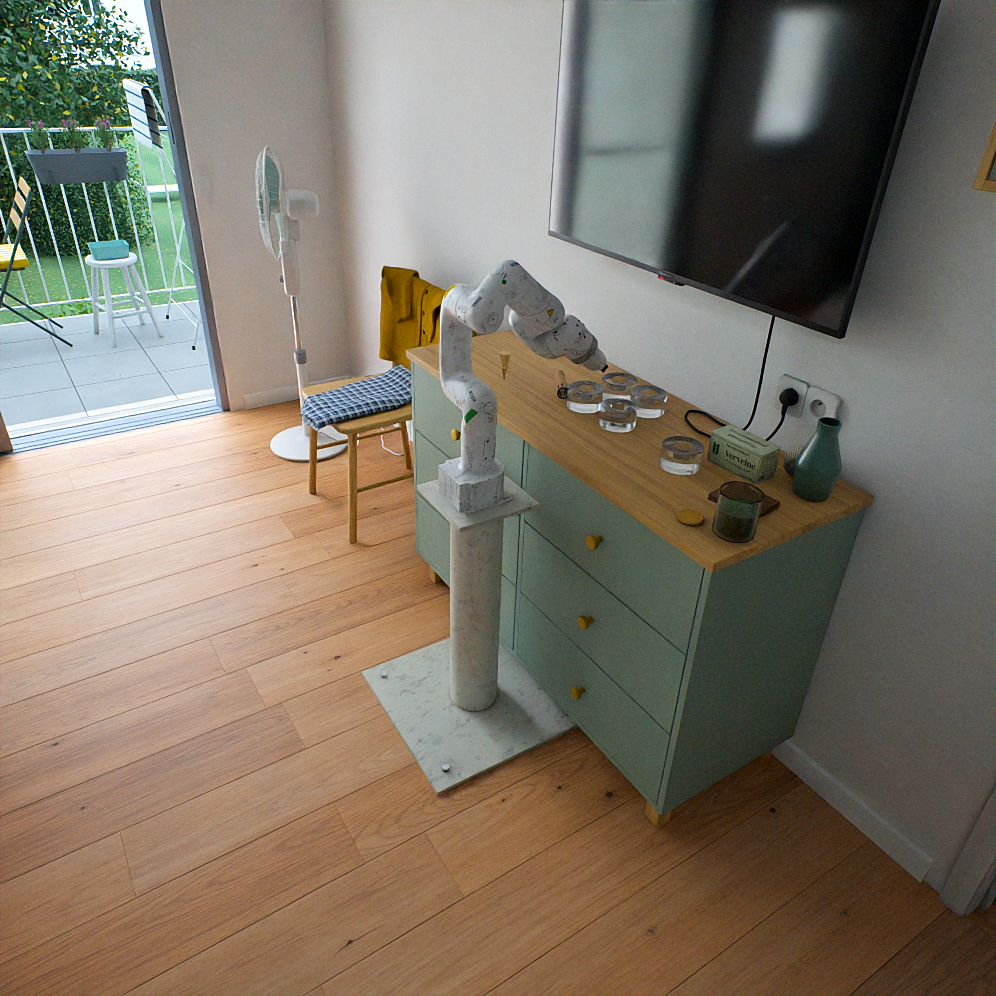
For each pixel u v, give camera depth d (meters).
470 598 1.949
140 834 1.824
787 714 1.918
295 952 1.606
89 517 2.940
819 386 1.674
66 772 1.965
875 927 1.691
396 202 3.096
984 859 1.631
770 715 1.865
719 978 1.589
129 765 1.986
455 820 1.873
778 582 1.587
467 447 1.766
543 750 2.060
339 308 3.819
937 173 1.370
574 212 2.086
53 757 2.003
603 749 1.927
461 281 2.827
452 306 1.665
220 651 2.344
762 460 1.621
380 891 1.719
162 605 2.518
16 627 2.413
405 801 1.914
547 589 1.954
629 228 1.926
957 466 1.470
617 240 1.973
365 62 3.014
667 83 1.717
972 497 1.462
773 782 1.998
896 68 1.312
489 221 2.575
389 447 3.491
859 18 1.342
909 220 1.429
